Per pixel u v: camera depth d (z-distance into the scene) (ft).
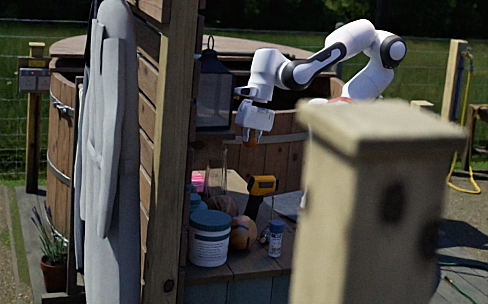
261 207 8.185
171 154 5.957
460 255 14.607
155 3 5.886
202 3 5.851
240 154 11.489
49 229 12.854
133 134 6.256
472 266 14.114
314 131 2.210
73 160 10.832
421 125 2.153
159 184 5.961
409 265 2.175
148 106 7.348
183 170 6.026
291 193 9.229
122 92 6.110
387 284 2.154
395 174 2.091
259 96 8.057
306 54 15.576
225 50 14.386
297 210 8.676
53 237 12.456
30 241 13.140
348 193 2.067
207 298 6.501
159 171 5.942
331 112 2.197
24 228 13.649
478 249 15.032
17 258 12.461
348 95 8.597
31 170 15.346
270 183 7.662
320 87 15.422
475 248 15.069
